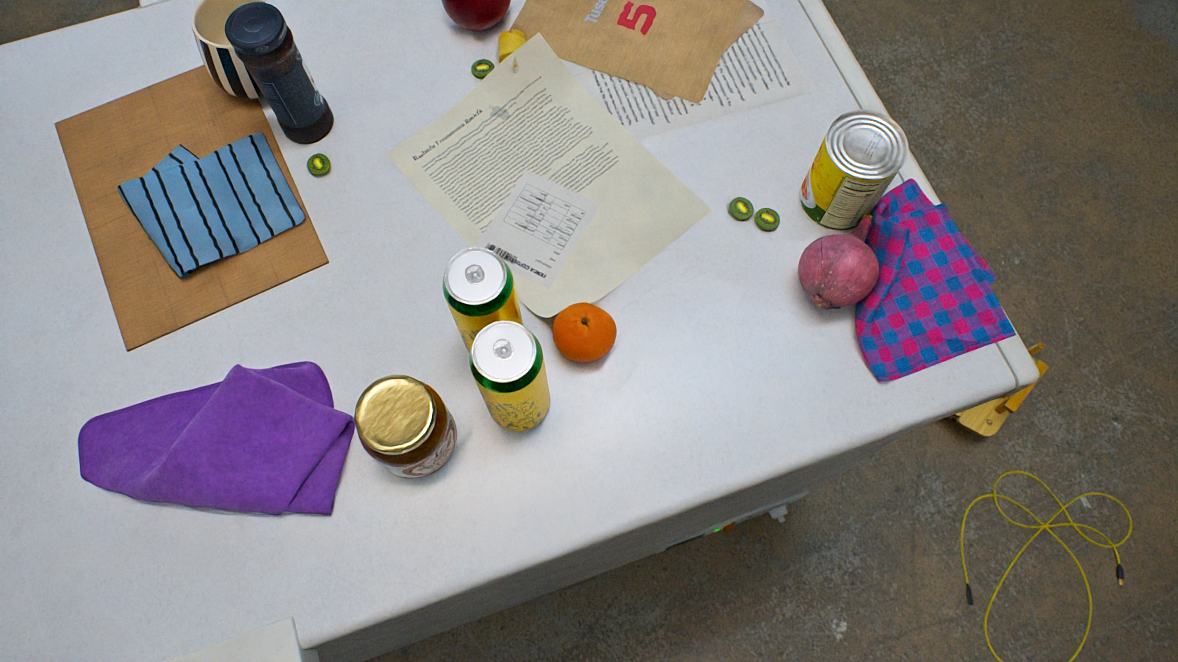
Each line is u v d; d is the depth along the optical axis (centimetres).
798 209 82.2
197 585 69.2
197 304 78.4
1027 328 171.1
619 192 82.9
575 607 151.3
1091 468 160.2
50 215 82.5
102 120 86.2
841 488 159.1
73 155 84.7
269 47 71.8
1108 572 153.0
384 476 72.5
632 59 88.8
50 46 90.3
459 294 62.7
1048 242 178.5
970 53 197.4
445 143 85.2
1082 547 154.7
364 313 78.3
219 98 87.2
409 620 99.1
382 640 113.9
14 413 74.8
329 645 92.7
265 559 69.9
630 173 83.8
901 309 77.6
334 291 79.2
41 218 82.3
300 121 81.9
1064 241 178.5
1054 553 154.3
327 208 82.5
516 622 150.4
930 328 76.9
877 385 75.3
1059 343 169.8
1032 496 158.3
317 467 71.6
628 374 75.9
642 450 73.2
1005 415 156.0
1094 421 163.7
